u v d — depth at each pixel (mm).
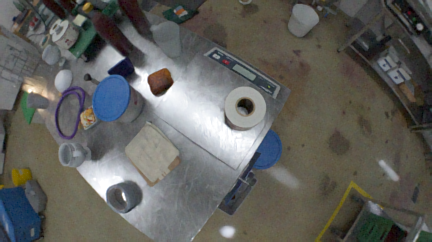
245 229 1343
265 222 1349
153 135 559
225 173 555
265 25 1587
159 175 543
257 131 477
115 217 1355
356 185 1368
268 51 1546
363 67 1532
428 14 390
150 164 547
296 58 1537
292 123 1457
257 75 547
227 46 1555
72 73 613
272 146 1164
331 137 1436
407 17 599
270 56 1539
